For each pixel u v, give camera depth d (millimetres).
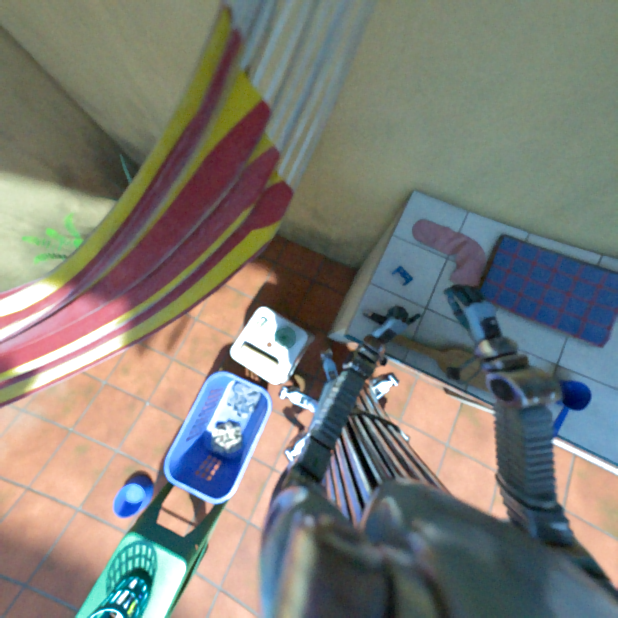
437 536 261
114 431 1472
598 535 1394
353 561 217
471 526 298
